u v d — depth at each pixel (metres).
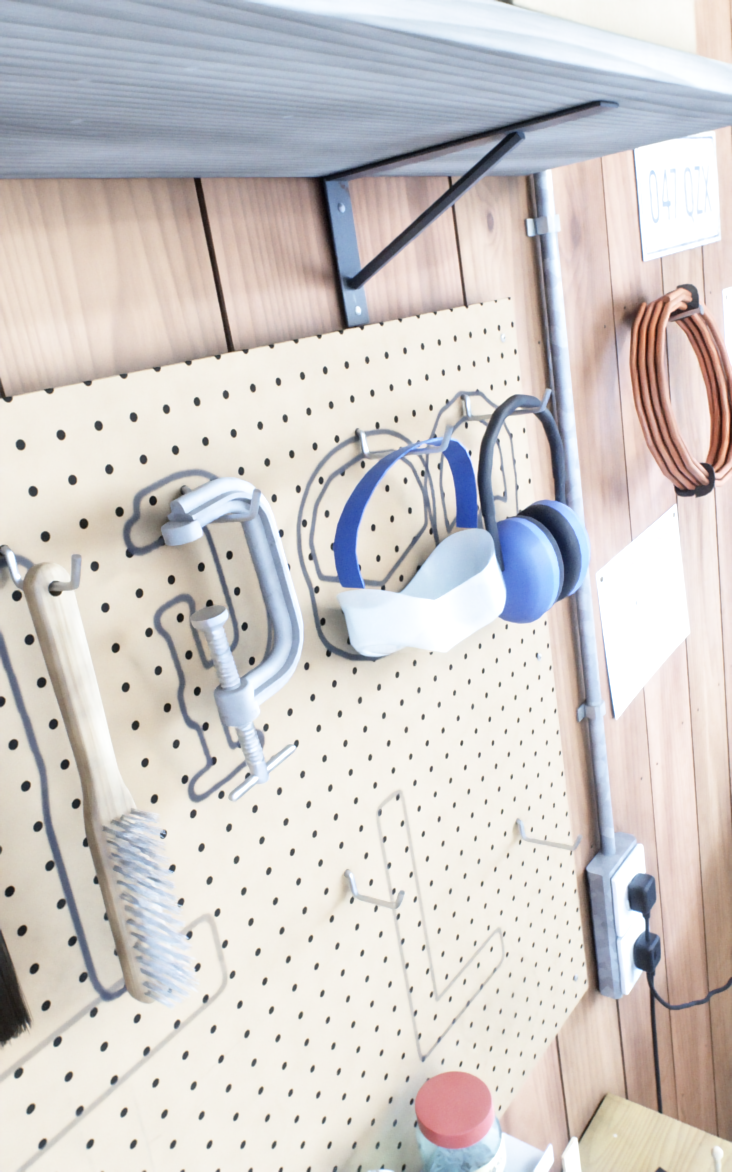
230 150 0.527
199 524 0.541
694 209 1.298
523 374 0.958
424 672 0.800
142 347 0.583
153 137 0.459
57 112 0.380
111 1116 0.565
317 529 0.681
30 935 0.514
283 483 0.650
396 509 0.755
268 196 0.659
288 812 0.674
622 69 0.491
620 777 1.215
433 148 0.636
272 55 0.349
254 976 0.656
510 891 0.943
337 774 0.715
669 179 1.222
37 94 0.349
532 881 0.980
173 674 0.583
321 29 0.327
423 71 0.414
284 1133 0.691
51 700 0.516
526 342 0.959
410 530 0.772
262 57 0.350
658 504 1.265
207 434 0.593
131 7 0.274
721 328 1.421
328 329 0.717
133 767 0.562
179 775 0.591
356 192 0.735
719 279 1.401
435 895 0.834
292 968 0.687
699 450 1.378
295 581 0.666
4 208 0.506
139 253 0.577
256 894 0.653
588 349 1.069
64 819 0.527
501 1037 0.946
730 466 1.209
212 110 0.422
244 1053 0.653
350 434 0.704
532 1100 1.071
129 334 0.574
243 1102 0.655
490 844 0.906
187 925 0.604
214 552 0.603
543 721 0.978
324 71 0.386
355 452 0.710
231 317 0.639
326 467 0.685
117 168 0.525
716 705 1.508
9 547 0.490
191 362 0.579
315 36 0.334
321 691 0.695
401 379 0.750
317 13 0.309
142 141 0.464
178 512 0.539
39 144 0.432
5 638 0.492
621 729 1.208
